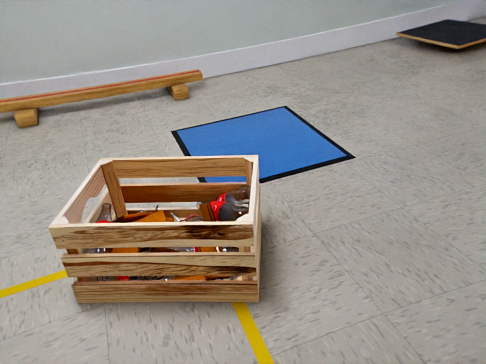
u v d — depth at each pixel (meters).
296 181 1.468
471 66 2.277
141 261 0.975
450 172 1.452
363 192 1.385
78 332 0.998
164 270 0.986
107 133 1.922
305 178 1.481
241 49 2.503
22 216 1.410
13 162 1.736
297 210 1.324
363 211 1.299
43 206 1.450
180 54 2.401
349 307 0.997
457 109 1.860
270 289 1.055
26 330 1.019
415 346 0.910
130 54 2.305
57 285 1.129
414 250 1.145
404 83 2.171
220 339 0.946
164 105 2.174
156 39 2.315
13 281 1.159
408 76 2.248
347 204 1.334
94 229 0.930
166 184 1.222
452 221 1.237
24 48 2.129
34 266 1.200
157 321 1.000
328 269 1.101
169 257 0.962
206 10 2.338
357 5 2.663
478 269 1.081
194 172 1.185
